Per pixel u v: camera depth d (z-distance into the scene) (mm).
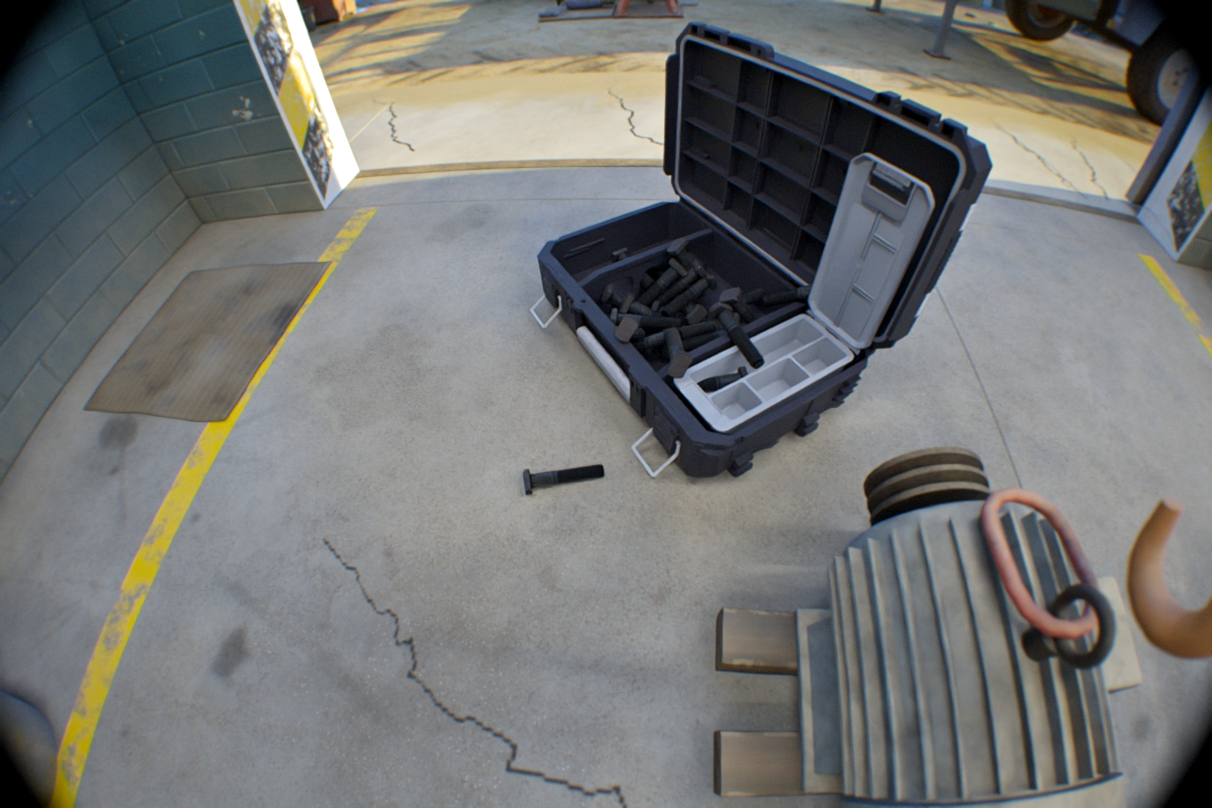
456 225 1209
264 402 886
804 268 794
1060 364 837
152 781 483
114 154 1015
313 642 614
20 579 656
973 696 299
